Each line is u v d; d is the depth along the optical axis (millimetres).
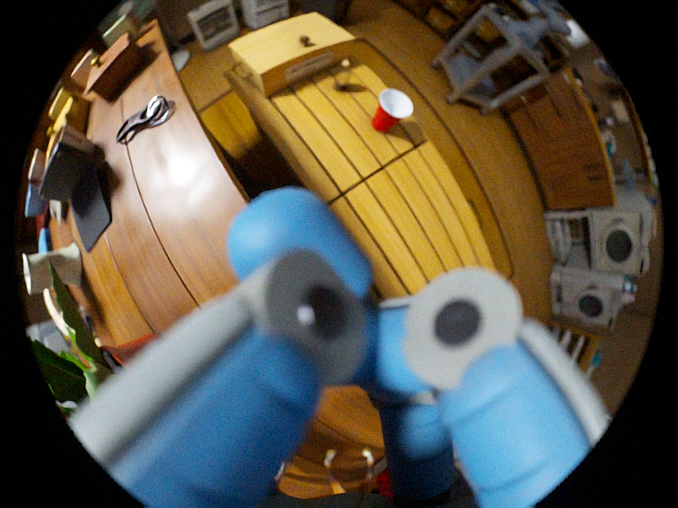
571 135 562
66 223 88
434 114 961
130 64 78
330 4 561
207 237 140
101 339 109
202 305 140
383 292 483
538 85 572
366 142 464
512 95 695
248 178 636
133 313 125
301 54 325
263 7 564
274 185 841
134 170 121
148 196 127
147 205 127
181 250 136
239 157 807
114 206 117
